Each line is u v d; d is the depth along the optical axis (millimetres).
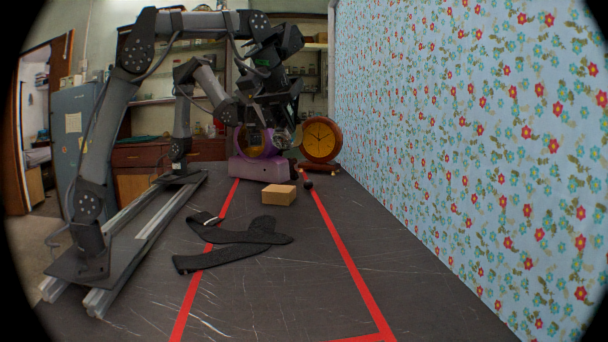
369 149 959
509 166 334
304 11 2716
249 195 929
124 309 331
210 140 1950
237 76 2288
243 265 512
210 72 908
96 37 1945
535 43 251
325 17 2788
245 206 828
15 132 1909
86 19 1863
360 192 969
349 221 728
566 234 221
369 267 510
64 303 288
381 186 856
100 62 2018
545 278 244
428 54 536
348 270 502
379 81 832
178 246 562
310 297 423
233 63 2258
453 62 451
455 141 472
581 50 178
